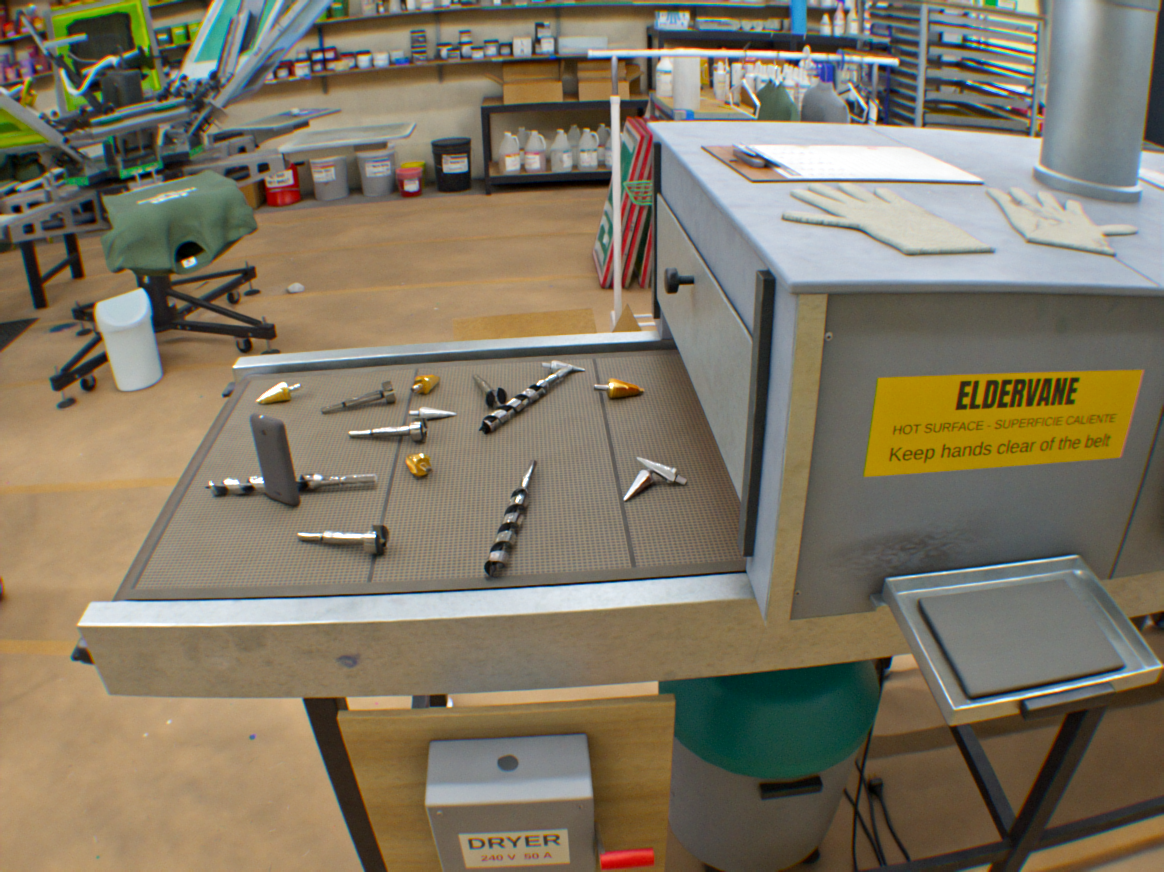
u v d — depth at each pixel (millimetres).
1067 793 1587
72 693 1905
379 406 1326
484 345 1489
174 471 2857
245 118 6237
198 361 3699
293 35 3330
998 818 1322
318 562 982
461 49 5907
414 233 5335
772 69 3859
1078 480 803
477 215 5658
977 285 679
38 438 3109
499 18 6050
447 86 6283
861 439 758
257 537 1026
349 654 895
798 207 877
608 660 923
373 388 1382
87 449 3015
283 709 1903
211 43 3865
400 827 1033
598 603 894
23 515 2616
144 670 892
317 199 6364
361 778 980
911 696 1891
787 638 929
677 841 1589
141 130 3075
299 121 4139
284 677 907
